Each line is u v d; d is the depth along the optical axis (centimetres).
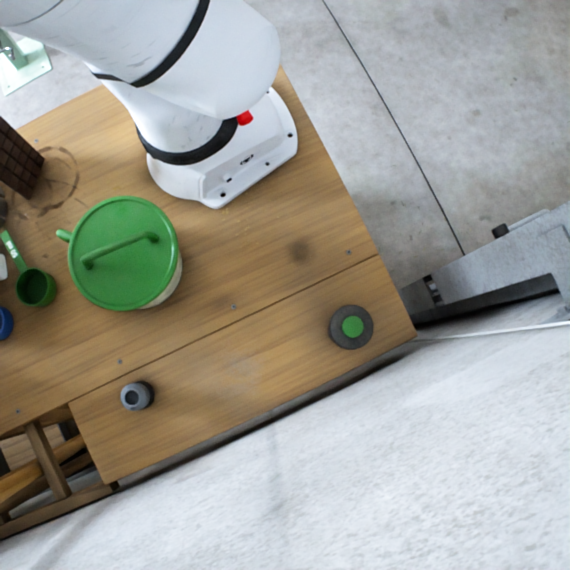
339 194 76.4
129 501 60.7
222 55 37.7
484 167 168.7
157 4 31.8
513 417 27.0
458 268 68.6
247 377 73.2
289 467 42.1
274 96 76.6
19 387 71.3
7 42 148.4
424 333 95.7
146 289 61.9
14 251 70.0
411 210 165.8
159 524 41.6
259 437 66.9
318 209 76.0
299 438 53.1
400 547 19.0
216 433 72.2
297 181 76.3
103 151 75.5
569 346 34.4
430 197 166.6
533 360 36.3
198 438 72.0
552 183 169.6
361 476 30.7
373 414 47.3
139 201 62.8
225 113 42.5
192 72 37.9
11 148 63.9
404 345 92.7
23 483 63.6
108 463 70.9
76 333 72.6
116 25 30.5
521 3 177.4
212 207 75.0
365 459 34.0
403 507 22.9
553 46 176.0
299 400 87.7
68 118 75.8
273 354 73.6
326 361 73.9
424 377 52.8
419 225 165.4
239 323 73.9
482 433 27.3
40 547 52.7
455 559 16.0
